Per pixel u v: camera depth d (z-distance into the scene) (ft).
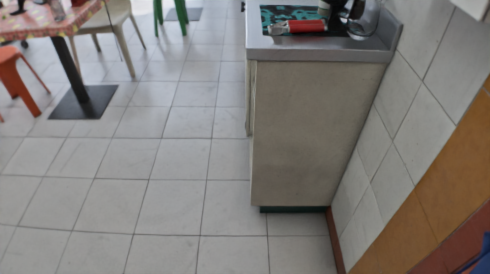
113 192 4.867
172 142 5.774
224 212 4.628
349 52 2.487
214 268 3.968
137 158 5.449
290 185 3.971
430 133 1.980
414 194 2.166
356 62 2.595
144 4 11.637
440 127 1.866
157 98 6.849
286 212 4.622
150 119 6.284
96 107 6.537
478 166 1.508
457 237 1.648
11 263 3.826
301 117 3.073
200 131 6.022
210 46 8.836
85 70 7.794
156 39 9.178
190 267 3.970
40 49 8.827
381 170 2.743
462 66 1.636
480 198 1.480
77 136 5.862
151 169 5.257
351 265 3.432
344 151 3.468
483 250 1.135
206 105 6.672
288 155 3.517
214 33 9.526
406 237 2.250
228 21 10.283
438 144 1.886
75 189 4.885
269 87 2.792
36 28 4.236
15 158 5.366
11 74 5.600
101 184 4.983
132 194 4.848
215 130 6.050
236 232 4.377
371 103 2.937
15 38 4.323
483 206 1.451
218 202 4.764
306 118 3.083
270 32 2.613
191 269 3.950
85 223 4.411
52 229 4.305
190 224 4.463
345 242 3.680
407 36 2.260
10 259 3.870
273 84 2.767
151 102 6.732
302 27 2.628
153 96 6.907
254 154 3.502
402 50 2.347
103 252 4.077
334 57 2.523
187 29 9.748
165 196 4.834
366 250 3.024
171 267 3.961
